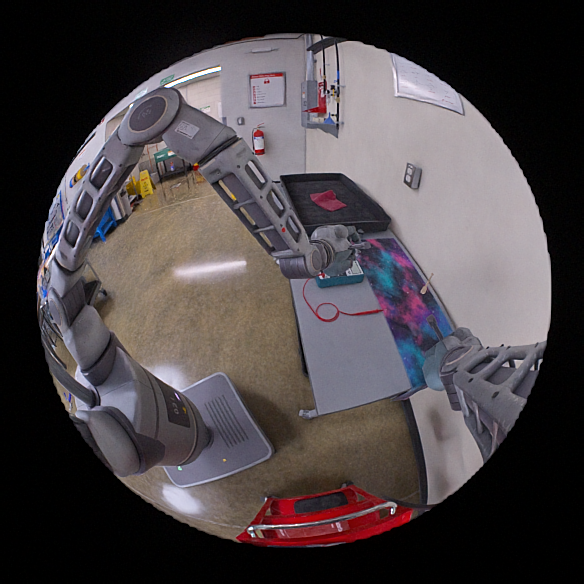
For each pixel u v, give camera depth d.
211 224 2.520
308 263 0.448
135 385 0.347
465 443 0.492
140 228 2.668
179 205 3.023
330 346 0.656
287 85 1.906
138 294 1.785
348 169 1.557
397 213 1.054
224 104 1.994
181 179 4.033
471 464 0.347
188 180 3.891
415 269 0.878
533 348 0.053
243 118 2.248
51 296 0.204
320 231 0.588
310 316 0.731
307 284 0.824
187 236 2.379
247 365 1.373
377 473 0.850
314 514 0.410
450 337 0.341
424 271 0.913
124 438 0.224
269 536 0.317
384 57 0.409
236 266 1.994
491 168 0.343
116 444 0.187
